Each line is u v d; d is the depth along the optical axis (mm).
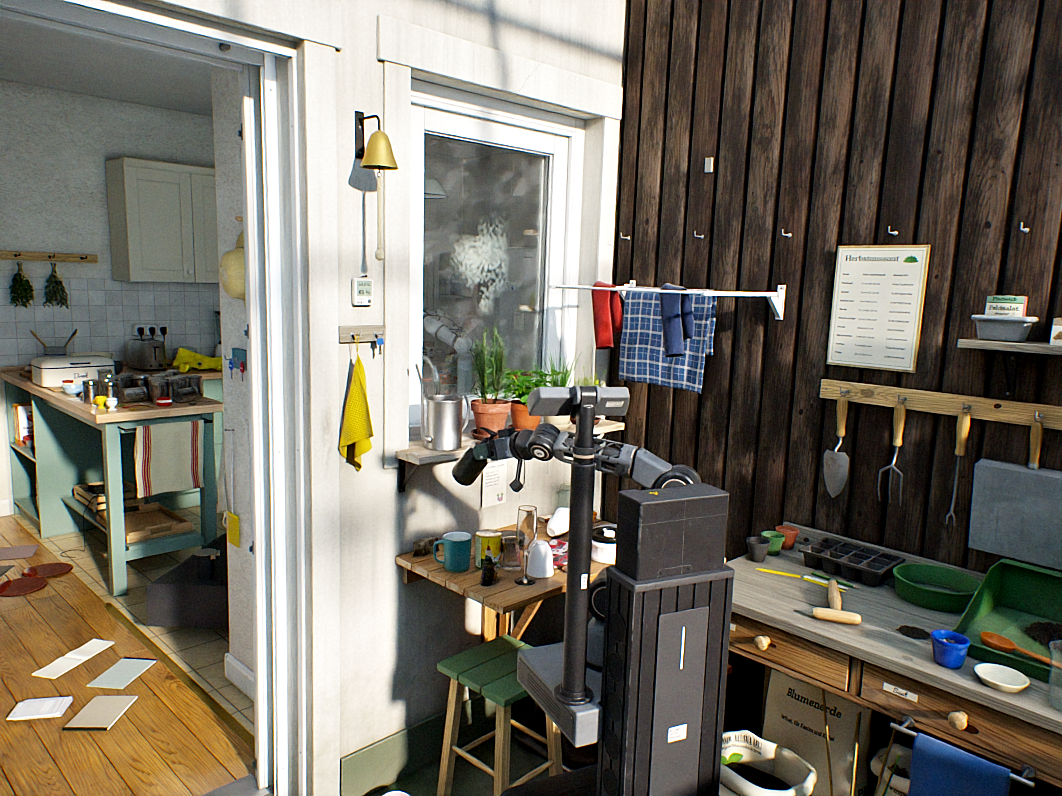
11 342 4906
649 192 2772
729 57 2514
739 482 2618
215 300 5728
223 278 2579
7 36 3780
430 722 2589
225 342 2895
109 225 5189
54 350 4922
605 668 1719
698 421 2727
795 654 1905
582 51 2671
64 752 2638
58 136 4939
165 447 3800
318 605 2231
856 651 1782
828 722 2274
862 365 2288
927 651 1773
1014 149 1991
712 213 2613
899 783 2108
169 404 3912
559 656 1948
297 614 2290
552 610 2963
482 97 2506
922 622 1925
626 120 2818
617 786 1691
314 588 2214
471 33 2343
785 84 2395
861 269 2266
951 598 1978
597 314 2621
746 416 2577
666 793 1718
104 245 5192
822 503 2420
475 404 2492
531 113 2659
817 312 2376
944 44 2081
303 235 2075
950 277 2118
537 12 2510
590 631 1894
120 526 3816
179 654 3299
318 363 2125
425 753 2592
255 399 2275
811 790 2074
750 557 2295
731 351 2604
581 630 1723
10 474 5006
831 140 2302
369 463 2298
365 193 2168
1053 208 1941
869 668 1779
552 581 2250
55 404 4345
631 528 1626
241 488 2909
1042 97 1938
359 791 2424
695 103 2617
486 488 2619
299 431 2166
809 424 2426
